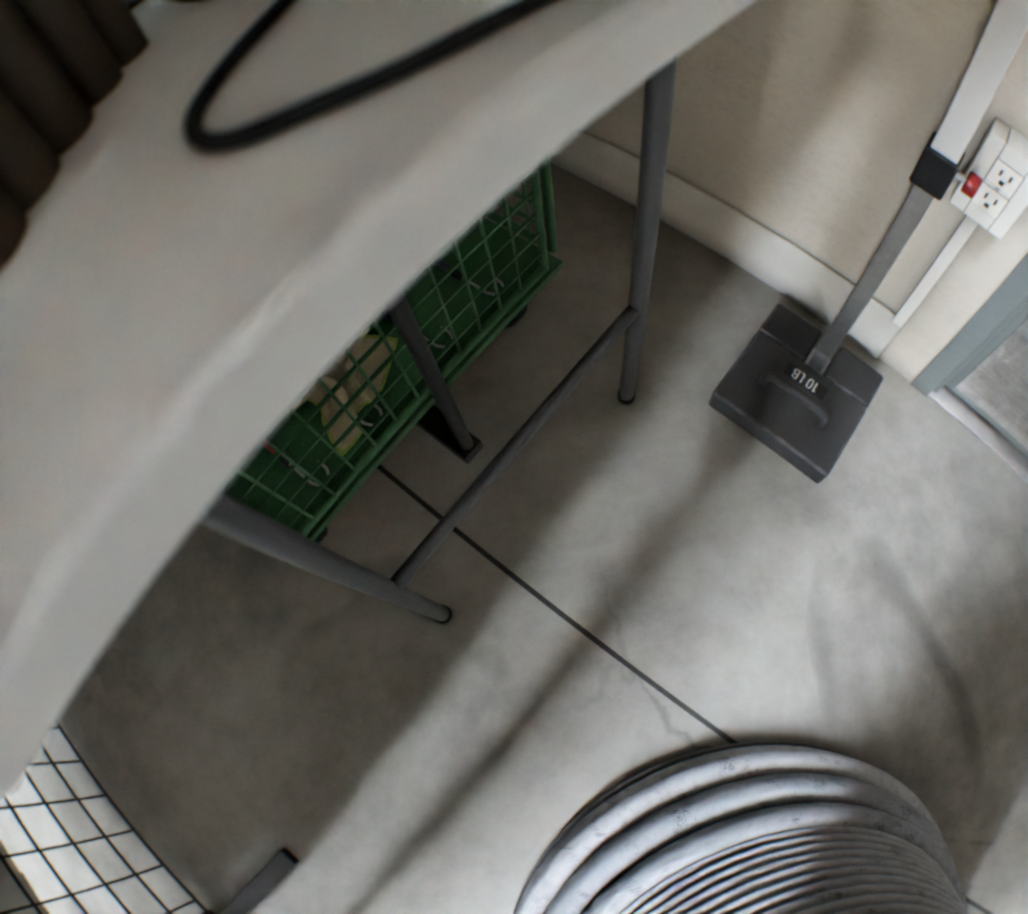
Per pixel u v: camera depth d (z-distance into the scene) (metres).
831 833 0.478
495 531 0.870
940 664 0.743
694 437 0.885
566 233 1.015
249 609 0.866
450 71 0.151
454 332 0.664
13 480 0.125
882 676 0.751
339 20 0.169
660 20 0.169
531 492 0.883
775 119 0.665
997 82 0.318
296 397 0.160
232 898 0.724
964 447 0.837
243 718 0.815
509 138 0.158
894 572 0.794
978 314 0.659
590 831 0.630
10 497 0.123
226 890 0.728
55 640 0.125
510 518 0.874
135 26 0.175
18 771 0.130
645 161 0.455
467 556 0.863
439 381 0.582
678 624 0.808
